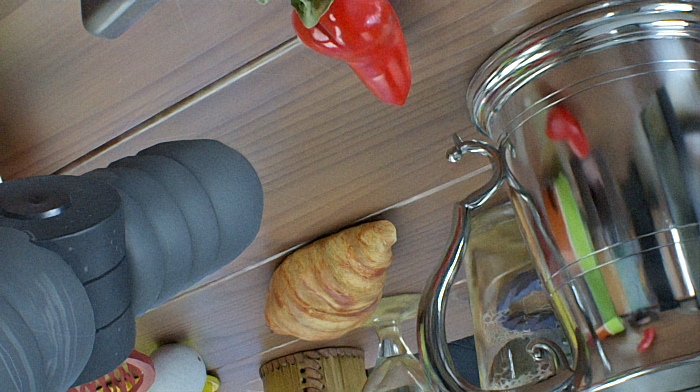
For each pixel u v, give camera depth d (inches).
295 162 15.27
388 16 10.25
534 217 12.68
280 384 27.99
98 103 12.40
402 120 14.53
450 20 12.04
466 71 13.41
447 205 18.48
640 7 12.11
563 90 12.35
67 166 14.07
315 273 18.61
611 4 12.19
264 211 17.02
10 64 11.18
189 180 3.88
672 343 11.01
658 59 12.14
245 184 4.10
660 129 11.76
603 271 11.73
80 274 3.33
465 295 25.33
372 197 17.34
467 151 13.72
